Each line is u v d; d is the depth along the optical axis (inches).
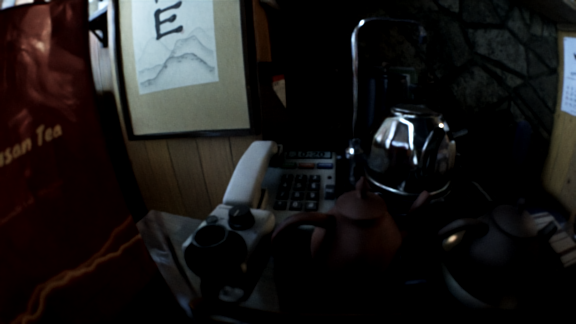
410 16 25.56
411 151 10.91
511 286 4.55
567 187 21.05
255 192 12.64
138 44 20.48
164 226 11.04
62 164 4.33
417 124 10.92
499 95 26.20
